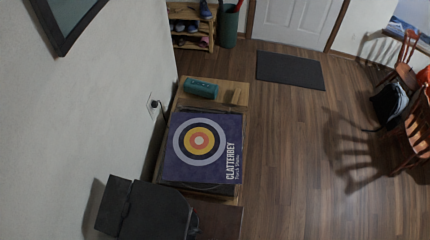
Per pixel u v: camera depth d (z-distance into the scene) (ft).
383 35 6.349
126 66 2.183
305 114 6.528
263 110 6.601
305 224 4.890
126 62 2.166
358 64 7.785
